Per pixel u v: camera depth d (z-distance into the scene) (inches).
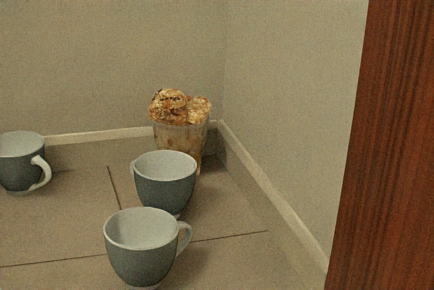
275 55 30.29
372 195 20.55
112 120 37.45
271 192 31.90
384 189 19.77
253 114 34.21
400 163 18.71
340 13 23.50
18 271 28.09
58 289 27.13
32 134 35.07
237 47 35.63
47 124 36.19
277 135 31.13
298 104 28.27
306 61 26.96
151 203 31.62
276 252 30.66
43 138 34.34
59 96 35.64
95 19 34.25
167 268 26.68
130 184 36.25
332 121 25.19
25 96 34.95
